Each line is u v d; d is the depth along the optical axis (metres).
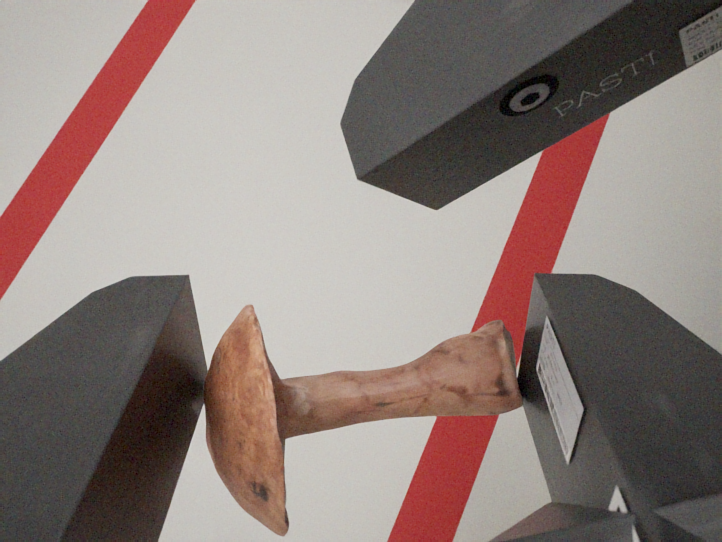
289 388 0.096
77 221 0.364
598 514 0.068
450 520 0.310
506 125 0.087
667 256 0.354
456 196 0.105
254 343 0.090
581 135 0.379
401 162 0.088
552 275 0.100
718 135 0.378
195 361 0.106
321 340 0.340
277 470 0.084
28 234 0.362
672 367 0.080
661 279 0.349
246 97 0.390
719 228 0.359
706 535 0.059
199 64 0.399
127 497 0.077
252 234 0.361
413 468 0.318
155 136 0.382
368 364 0.336
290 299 0.348
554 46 0.073
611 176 0.370
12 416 0.075
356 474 0.318
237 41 0.404
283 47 0.402
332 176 0.372
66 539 0.061
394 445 0.322
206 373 0.113
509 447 0.321
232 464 0.091
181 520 0.312
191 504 0.314
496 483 0.316
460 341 0.104
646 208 0.363
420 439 0.323
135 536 0.079
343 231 0.361
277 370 0.335
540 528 0.071
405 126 0.085
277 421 0.084
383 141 0.087
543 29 0.074
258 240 0.359
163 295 0.098
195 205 0.367
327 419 0.102
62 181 0.373
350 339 0.340
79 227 0.363
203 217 0.364
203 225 0.363
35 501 0.064
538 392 0.099
